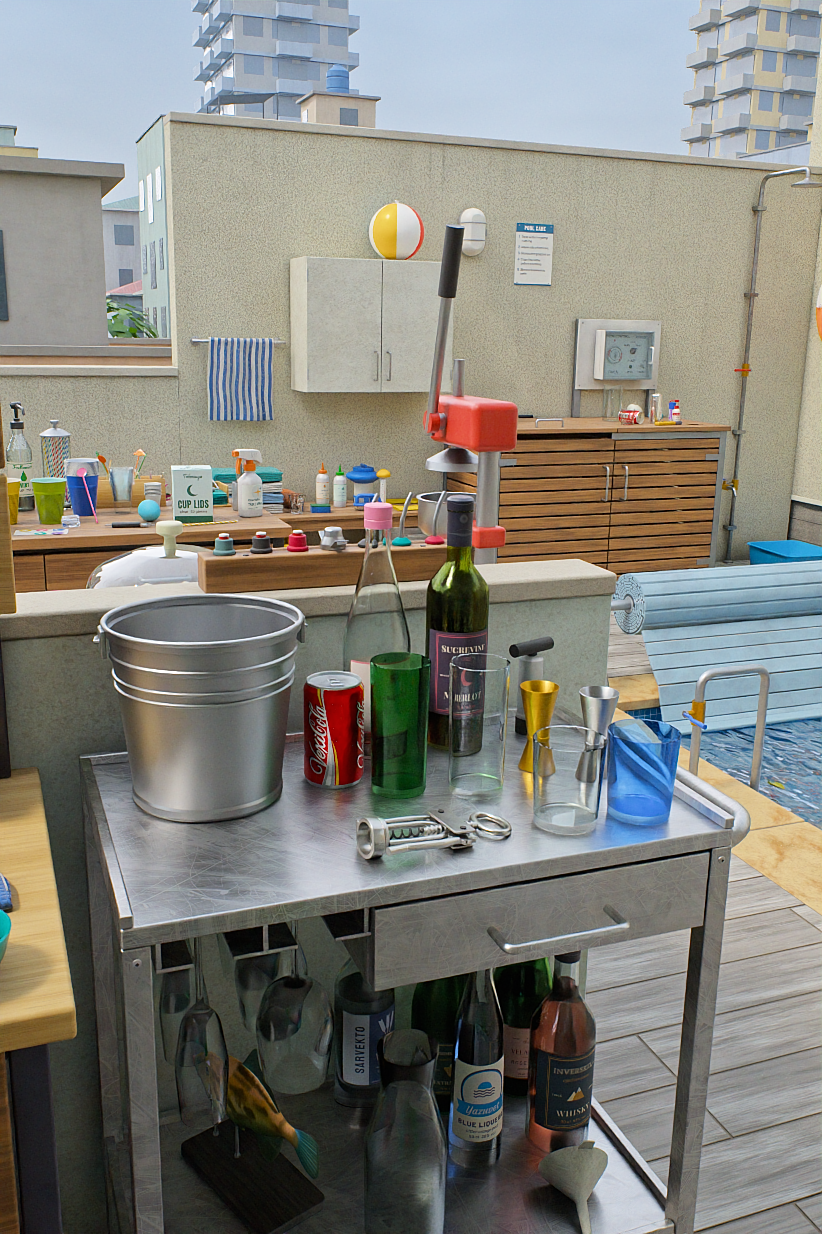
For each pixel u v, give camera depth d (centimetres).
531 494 532.7
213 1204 130.2
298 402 543.1
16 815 115.0
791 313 632.0
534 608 147.2
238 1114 131.2
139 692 110.4
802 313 634.7
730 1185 175.3
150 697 109.8
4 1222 86.6
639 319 598.5
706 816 118.0
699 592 419.9
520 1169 136.5
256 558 134.5
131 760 115.9
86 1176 143.9
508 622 146.3
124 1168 135.4
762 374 635.0
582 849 109.9
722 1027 215.3
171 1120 143.1
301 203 520.7
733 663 420.7
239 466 321.9
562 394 593.0
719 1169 178.6
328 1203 130.6
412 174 535.9
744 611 427.8
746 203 604.6
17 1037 82.0
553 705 127.4
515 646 136.8
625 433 543.2
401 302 519.1
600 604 150.7
